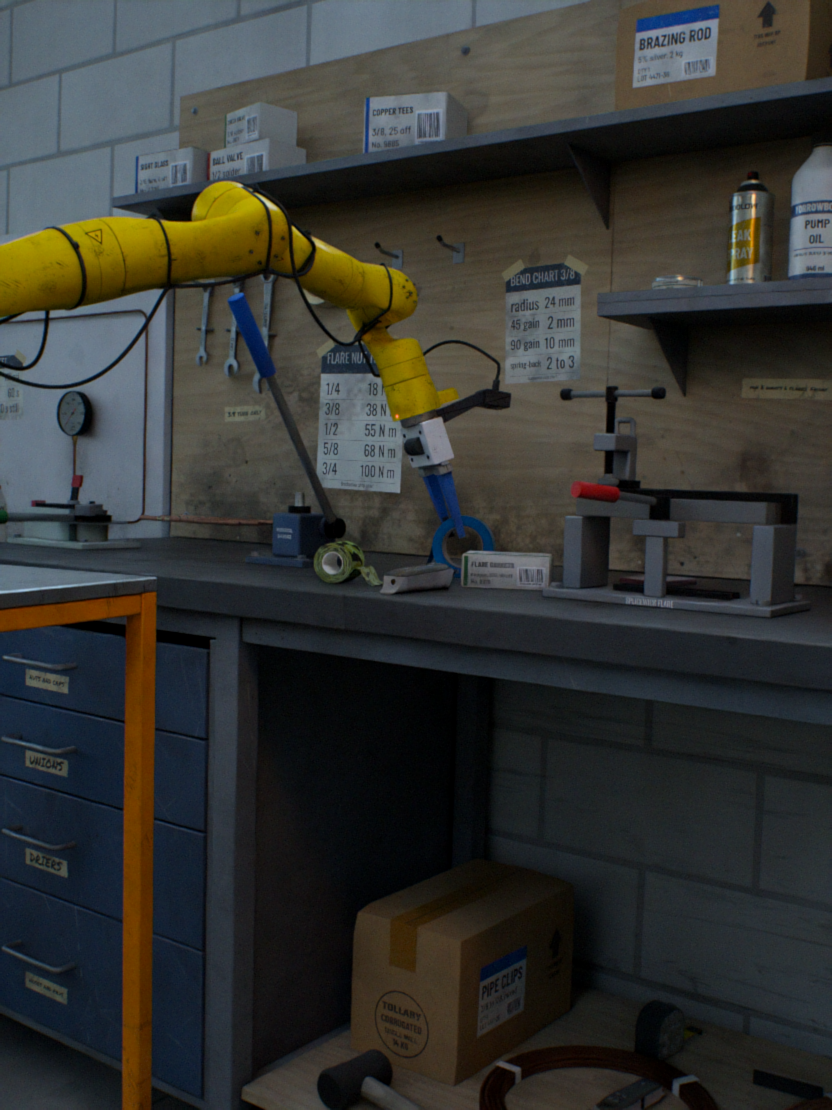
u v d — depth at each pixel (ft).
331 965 6.377
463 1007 5.654
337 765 6.313
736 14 5.511
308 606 5.066
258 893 5.884
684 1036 6.191
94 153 9.267
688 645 4.067
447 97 6.671
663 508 4.755
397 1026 5.830
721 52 5.561
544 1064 5.829
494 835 7.316
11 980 6.585
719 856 6.463
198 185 7.583
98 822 6.086
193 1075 5.742
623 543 6.650
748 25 5.478
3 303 4.164
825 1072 5.882
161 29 8.777
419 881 6.983
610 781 6.833
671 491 5.013
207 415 8.523
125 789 4.356
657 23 5.745
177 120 8.708
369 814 6.560
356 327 5.760
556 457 6.879
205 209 4.834
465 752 7.123
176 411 8.709
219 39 8.435
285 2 8.061
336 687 6.267
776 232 6.079
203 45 8.530
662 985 6.689
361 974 5.958
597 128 5.957
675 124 5.843
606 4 6.585
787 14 5.370
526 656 4.580
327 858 6.294
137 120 8.962
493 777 7.299
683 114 5.679
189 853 5.696
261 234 4.781
